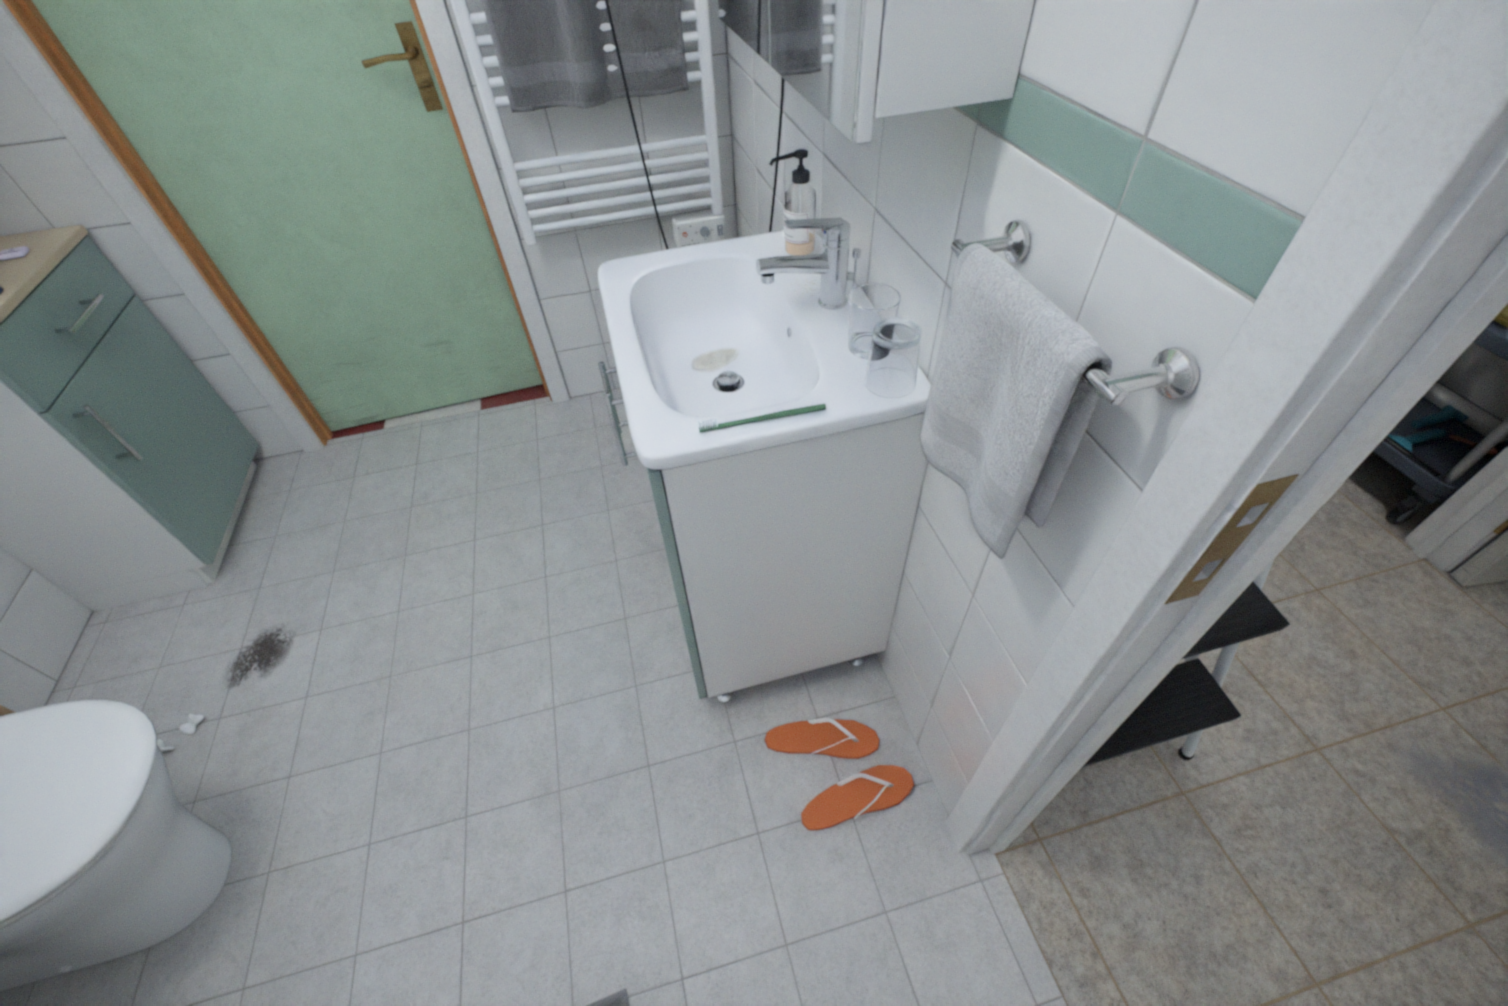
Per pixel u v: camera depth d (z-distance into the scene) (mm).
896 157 936
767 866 1303
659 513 984
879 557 1226
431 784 1445
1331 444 484
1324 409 449
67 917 1020
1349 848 1275
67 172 1543
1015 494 668
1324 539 1779
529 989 1186
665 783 1422
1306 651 1559
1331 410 452
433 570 1854
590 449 2170
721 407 1161
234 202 1735
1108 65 542
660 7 1520
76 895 989
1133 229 554
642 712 1535
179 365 1847
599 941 1230
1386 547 1751
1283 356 440
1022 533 831
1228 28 440
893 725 1485
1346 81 381
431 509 2017
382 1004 1181
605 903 1272
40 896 928
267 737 1538
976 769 1148
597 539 1903
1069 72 585
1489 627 1579
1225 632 1057
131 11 1434
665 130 1811
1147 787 1369
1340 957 1161
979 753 1119
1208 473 520
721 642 1299
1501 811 1306
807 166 1309
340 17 1545
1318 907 1212
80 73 1469
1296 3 397
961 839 1266
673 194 1846
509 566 1851
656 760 1457
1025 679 907
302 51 1567
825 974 1180
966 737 1160
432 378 2262
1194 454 529
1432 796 1331
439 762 1478
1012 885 1260
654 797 1404
